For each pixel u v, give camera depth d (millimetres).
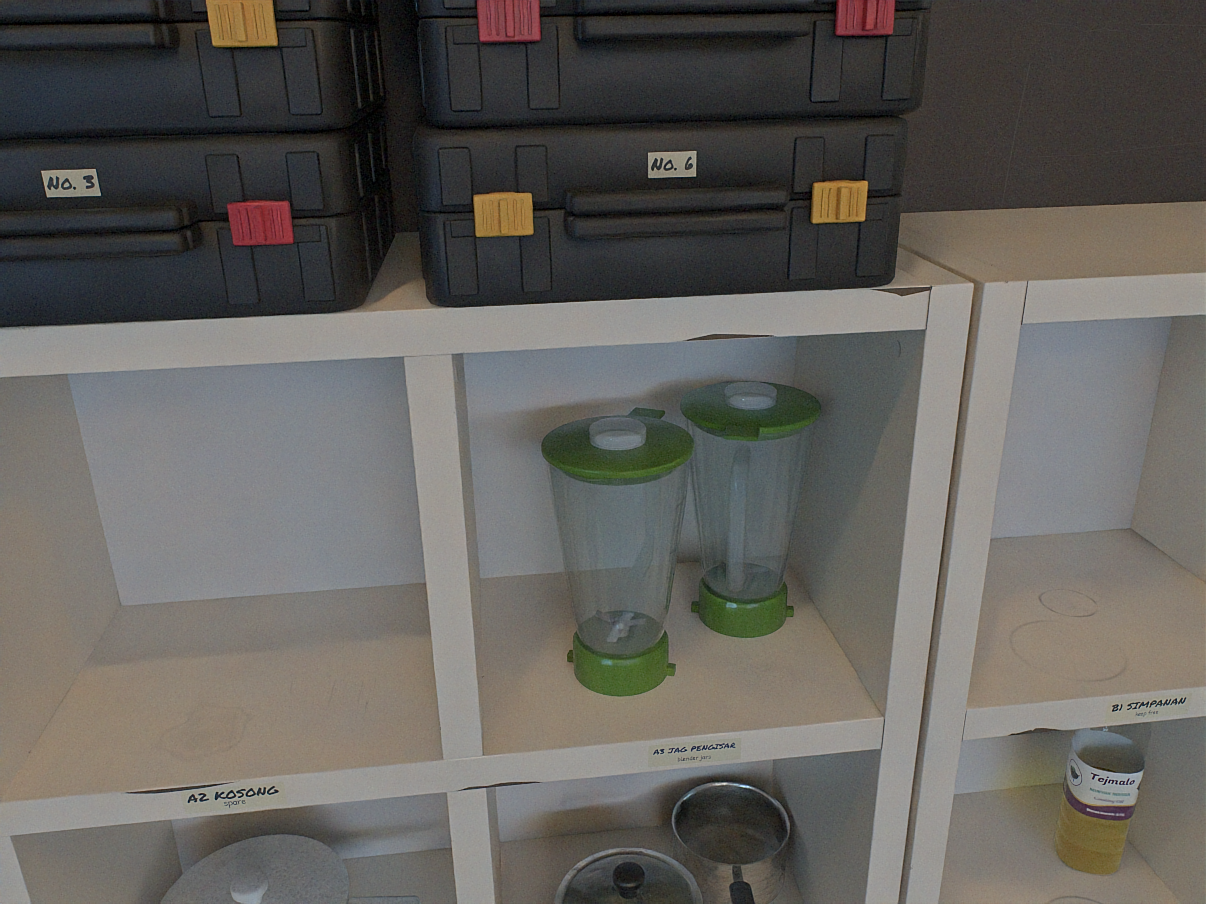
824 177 720
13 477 895
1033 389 1170
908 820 990
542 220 702
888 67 698
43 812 843
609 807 1323
